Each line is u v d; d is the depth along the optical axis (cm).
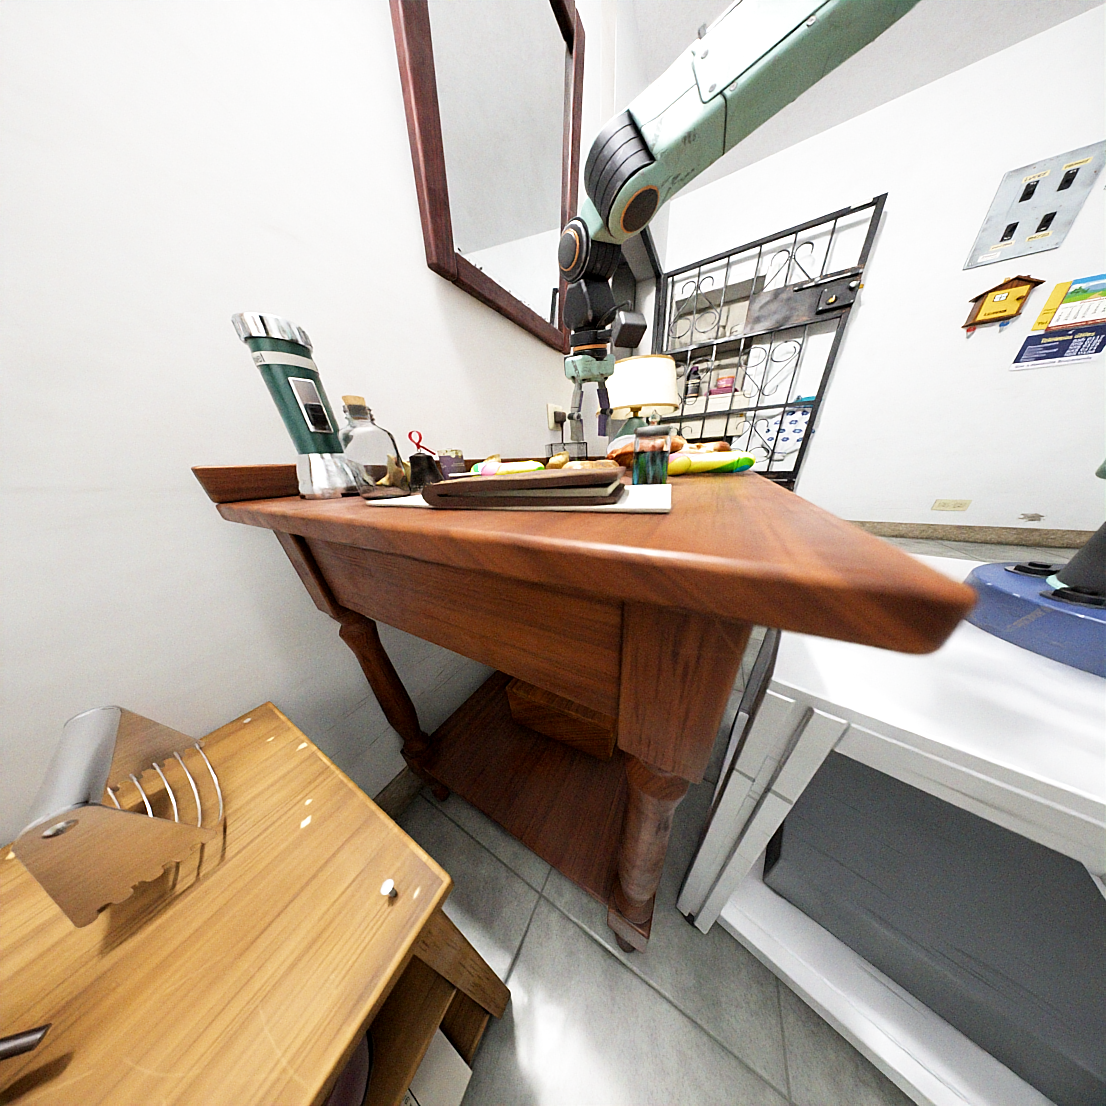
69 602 21.8
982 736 13.8
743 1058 30.4
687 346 156.5
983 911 27.4
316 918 16.5
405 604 23.0
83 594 22.3
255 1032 13.2
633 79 87.2
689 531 9.1
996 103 96.7
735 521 10.1
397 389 40.7
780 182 124.4
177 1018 13.6
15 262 18.4
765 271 136.4
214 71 23.5
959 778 14.0
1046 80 91.7
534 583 14.5
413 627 24.3
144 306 22.5
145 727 22.1
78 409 20.9
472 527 11.1
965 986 23.7
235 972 14.8
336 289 32.8
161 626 25.9
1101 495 119.7
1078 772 12.2
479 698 60.1
